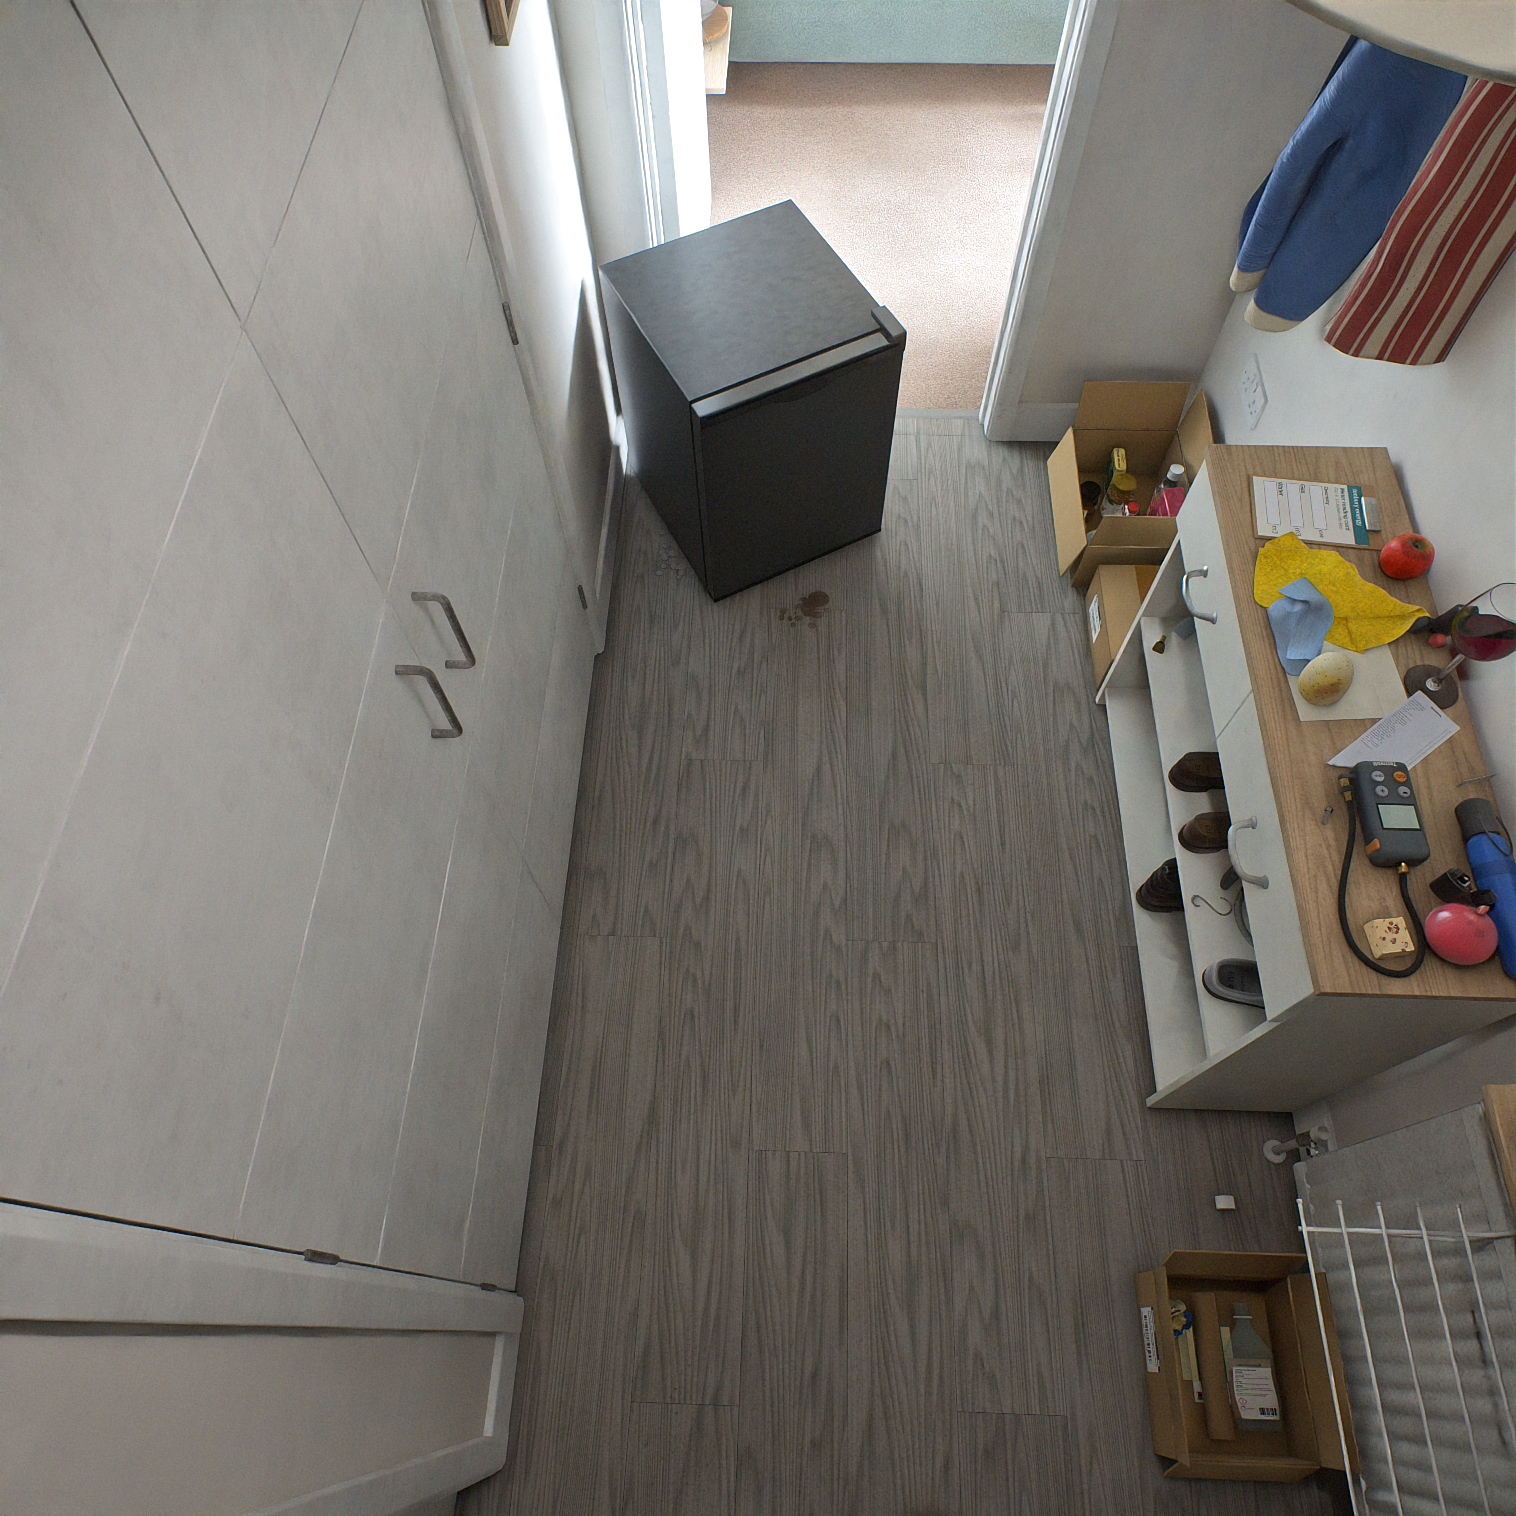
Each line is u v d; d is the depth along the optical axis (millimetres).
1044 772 2531
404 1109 1416
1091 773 2529
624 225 2465
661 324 2314
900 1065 2223
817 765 2546
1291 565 1750
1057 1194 2106
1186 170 2323
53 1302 709
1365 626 1691
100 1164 784
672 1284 2040
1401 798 1520
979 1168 2129
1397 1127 1825
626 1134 2166
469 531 1631
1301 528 1792
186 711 881
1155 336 2704
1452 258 1601
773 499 2521
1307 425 2211
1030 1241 2067
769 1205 2102
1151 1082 2202
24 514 691
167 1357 873
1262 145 2269
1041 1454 1908
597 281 2587
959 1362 1975
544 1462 1911
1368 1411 1718
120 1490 815
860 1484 1891
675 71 2461
